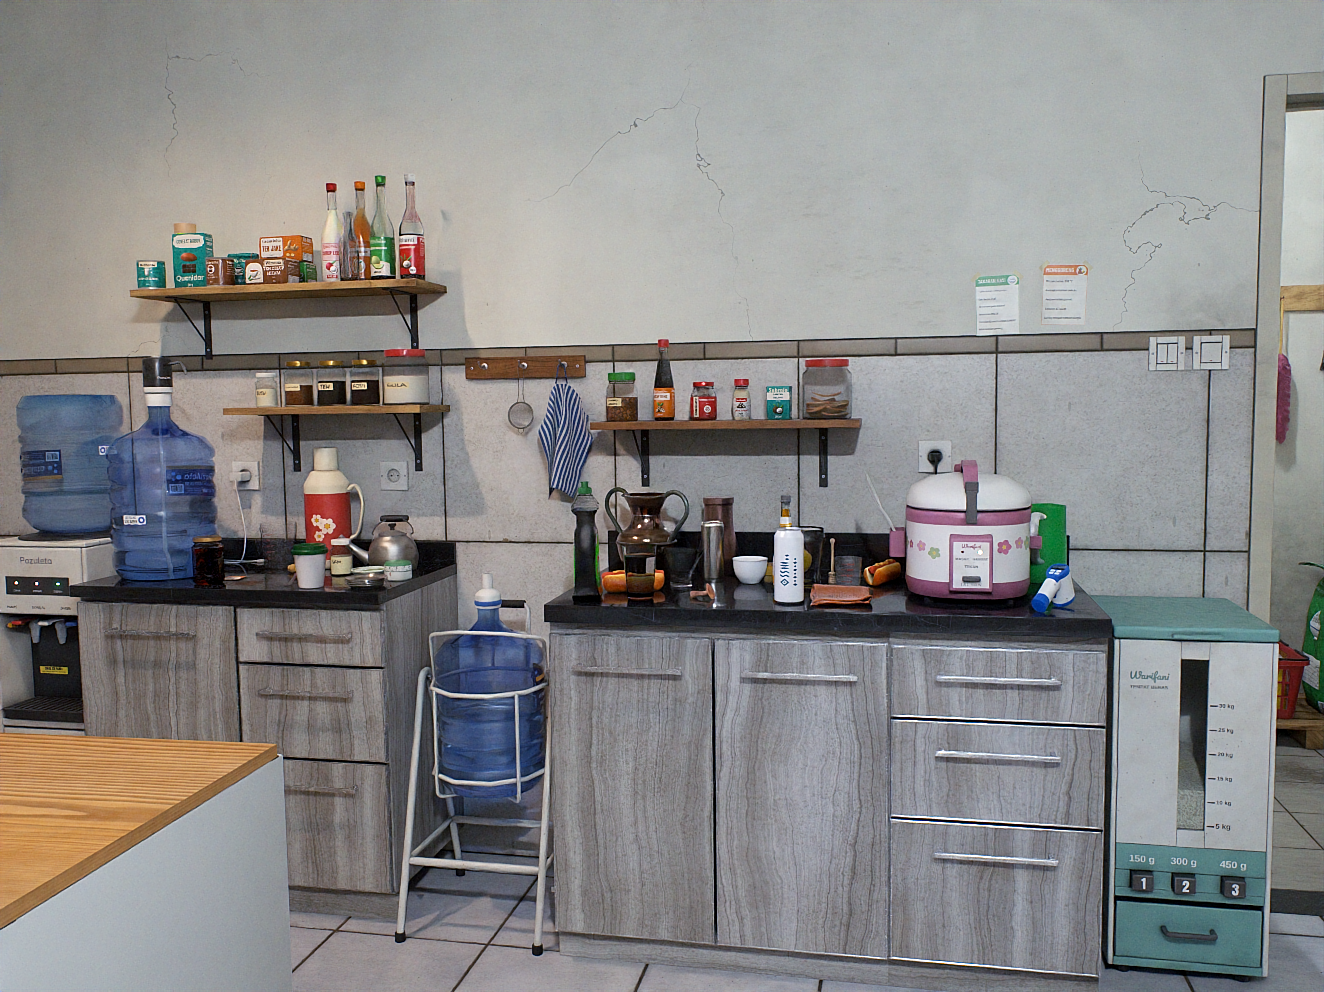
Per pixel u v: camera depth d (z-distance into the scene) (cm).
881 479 294.0
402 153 313.7
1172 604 269.3
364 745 278.7
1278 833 333.6
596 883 258.5
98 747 173.6
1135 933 250.5
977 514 241.0
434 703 277.1
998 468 287.6
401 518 315.9
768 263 295.2
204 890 154.7
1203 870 246.5
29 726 311.3
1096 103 275.2
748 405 289.8
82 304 339.2
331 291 305.2
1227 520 277.2
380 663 275.9
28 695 322.2
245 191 324.7
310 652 279.6
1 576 308.8
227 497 334.6
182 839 149.5
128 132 330.9
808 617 240.8
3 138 339.9
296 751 282.9
